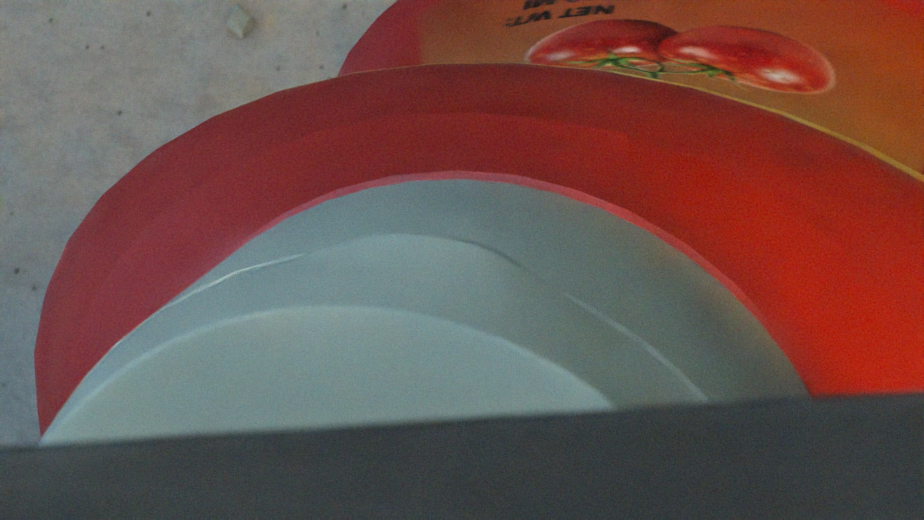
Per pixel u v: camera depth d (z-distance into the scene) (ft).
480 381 0.517
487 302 0.525
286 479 0.282
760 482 0.277
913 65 0.905
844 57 0.894
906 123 0.867
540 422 0.287
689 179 0.622
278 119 0.676
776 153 0.654
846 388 0.606
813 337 0.605
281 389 0.527
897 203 0.661
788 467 0.279
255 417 0.529
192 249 0.640
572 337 0.523
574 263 0.556
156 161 0.708
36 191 4.292
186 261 0.639
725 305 0.586
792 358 0.599
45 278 4.225
